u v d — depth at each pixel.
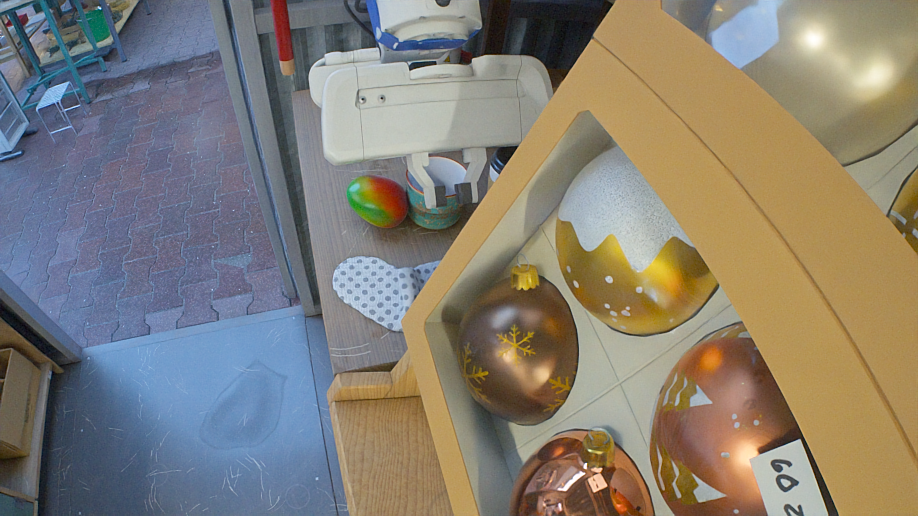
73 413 1.332
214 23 0.735
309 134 0.734
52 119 2.326
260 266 1.685
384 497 0.422
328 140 0.318
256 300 1.604
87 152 2.105
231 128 2.174
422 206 0.581
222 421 1.354
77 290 1.609
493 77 0.325
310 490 1.256
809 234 0.095
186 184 1.939
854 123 0.098
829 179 0.088
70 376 1.403
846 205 0.084
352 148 0.322
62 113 2.358
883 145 0.098
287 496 1.243
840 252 0.087
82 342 1.484
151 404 1.369
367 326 0.535
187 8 3.254
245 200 1.879
